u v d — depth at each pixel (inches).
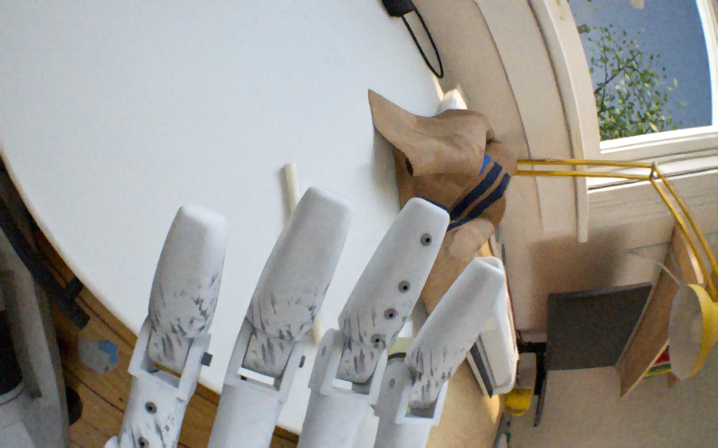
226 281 4.49
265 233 5.26
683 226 9.01
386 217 8.70
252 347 2.03
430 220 2.13
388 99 10.00
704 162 10.12
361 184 7.89
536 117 18.32
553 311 22.49
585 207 19.59
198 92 4.32
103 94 2.89
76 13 2.10
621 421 23.60
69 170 2.52
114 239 3.07
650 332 20.33
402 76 11.51
